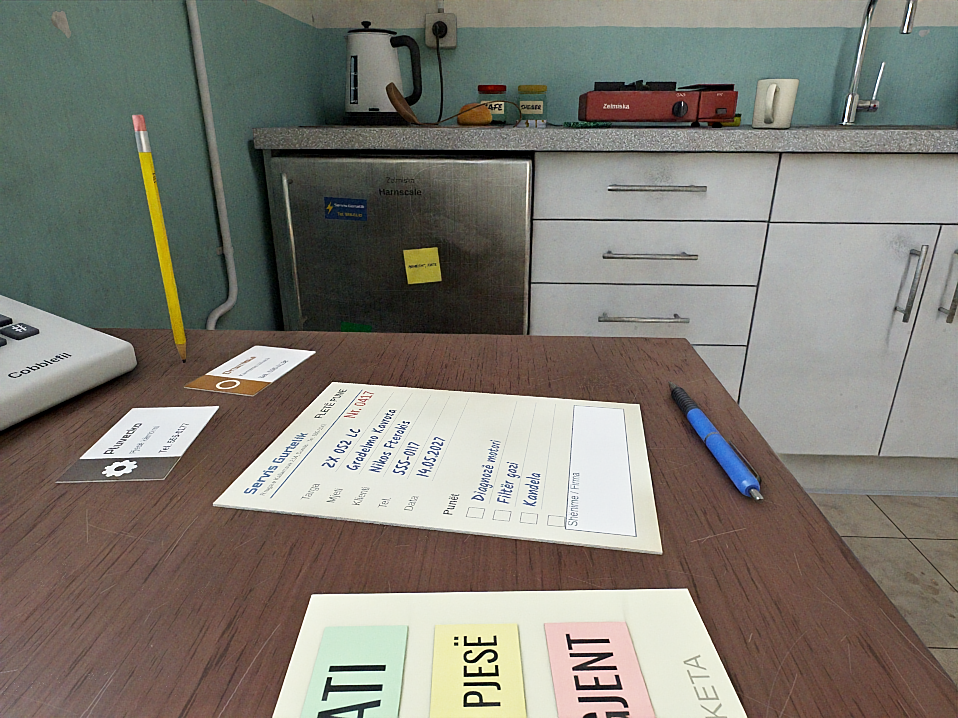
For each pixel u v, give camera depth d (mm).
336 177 1289
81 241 793
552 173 1305
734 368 1447
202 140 1099
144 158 412
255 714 194
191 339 519
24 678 207
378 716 192
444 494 305
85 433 365
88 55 800
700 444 355
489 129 1241
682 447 352
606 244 1354
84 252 799
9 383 369
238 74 1238
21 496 305
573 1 1676
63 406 399
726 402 407
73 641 221
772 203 1312
